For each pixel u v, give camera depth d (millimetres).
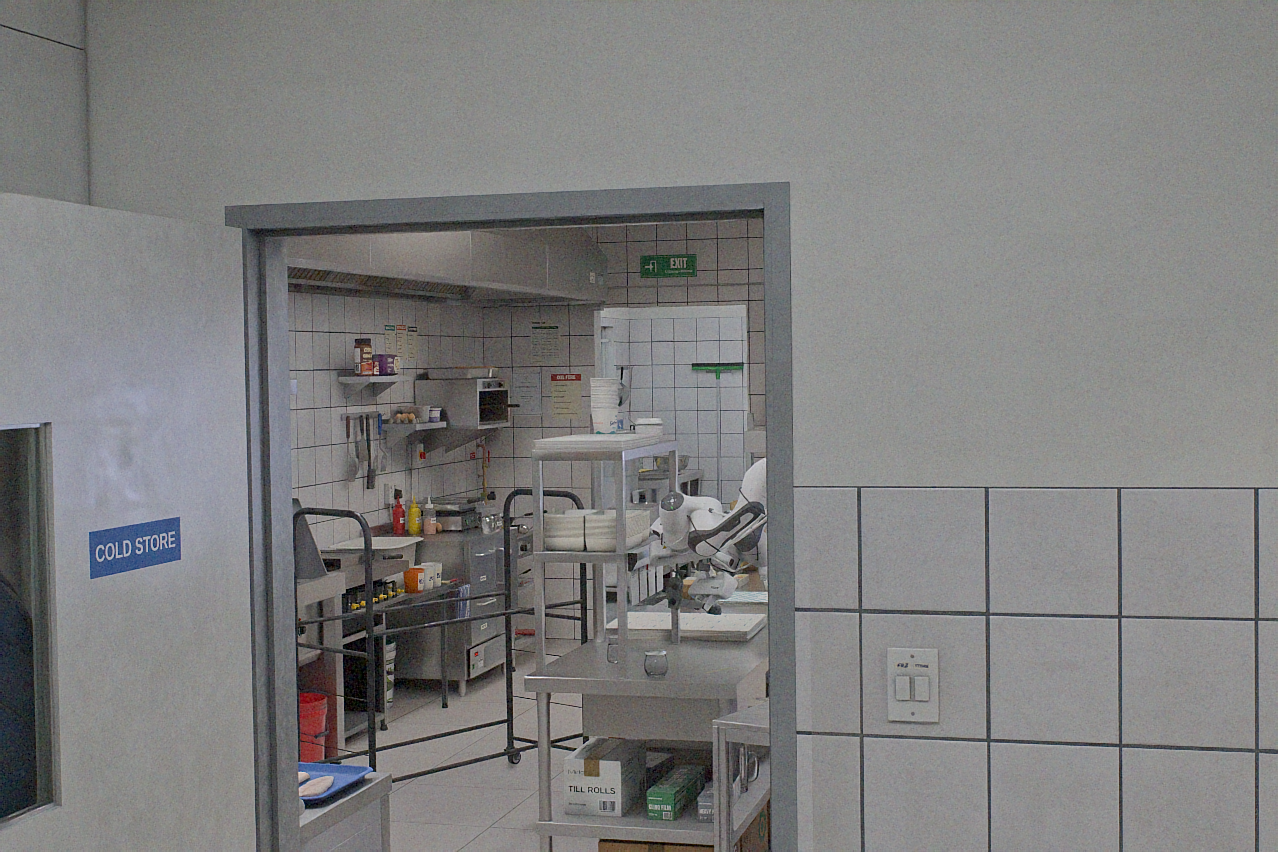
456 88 2929
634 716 5110
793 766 2812
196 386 2833
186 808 2791
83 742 2510
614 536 5076
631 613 6134
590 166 2872
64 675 2466
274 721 3104
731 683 4950
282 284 3165
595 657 5427
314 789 3689
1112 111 2653
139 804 2655
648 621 5936
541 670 5106
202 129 3055
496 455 11573
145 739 2673
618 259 11307
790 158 2785
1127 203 2652
